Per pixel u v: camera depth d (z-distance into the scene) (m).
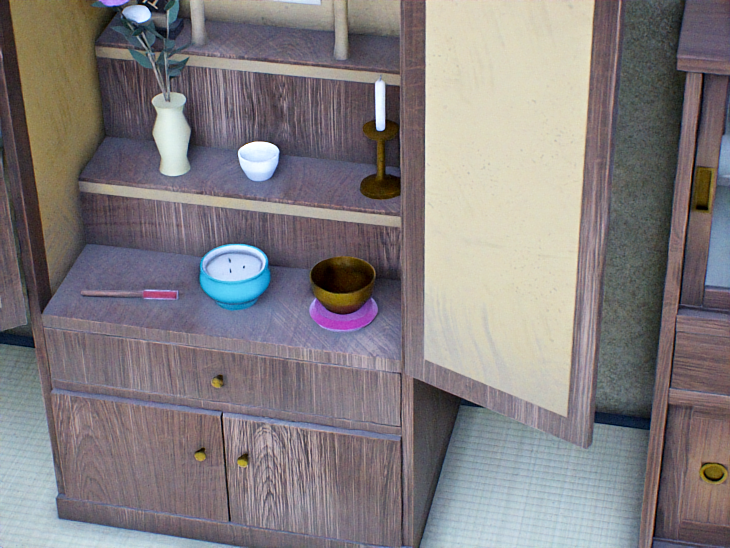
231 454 2.326
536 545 2.408
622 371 2.595
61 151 2.280
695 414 2.182
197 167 2.363
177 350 2.256
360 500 2.317
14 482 2.543
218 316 2.263
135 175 2.350
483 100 1.858
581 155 1.814
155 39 2.355
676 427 2.201
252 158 2.351
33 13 2.137
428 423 2.359
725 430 2.187
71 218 2.344
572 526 2.438
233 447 2.318
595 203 1.836
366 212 2.270
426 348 2.101
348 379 2.214
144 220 2.365
